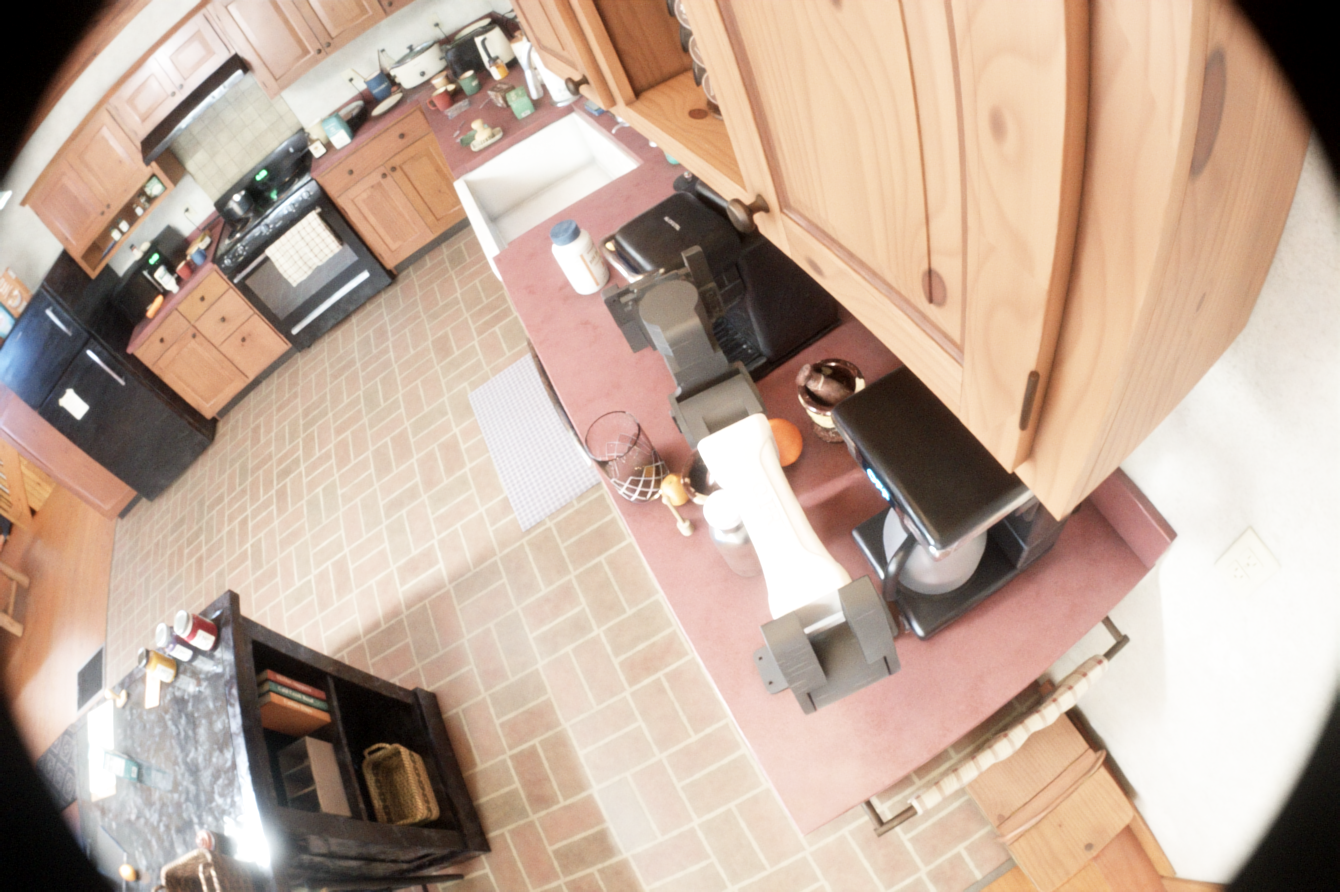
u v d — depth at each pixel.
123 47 2.026
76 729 1.257
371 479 2.695
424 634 2.168
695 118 0.751
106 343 2.611
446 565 2.303
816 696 0.488
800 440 0.992
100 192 2.305
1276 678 0.495
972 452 0.573
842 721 0.790
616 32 0.760
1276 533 0.454
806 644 0.456
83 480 3.066
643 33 0.776
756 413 0.572
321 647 2.284
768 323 1.048
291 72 2.569
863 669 0.485
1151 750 0.926
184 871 0.810
